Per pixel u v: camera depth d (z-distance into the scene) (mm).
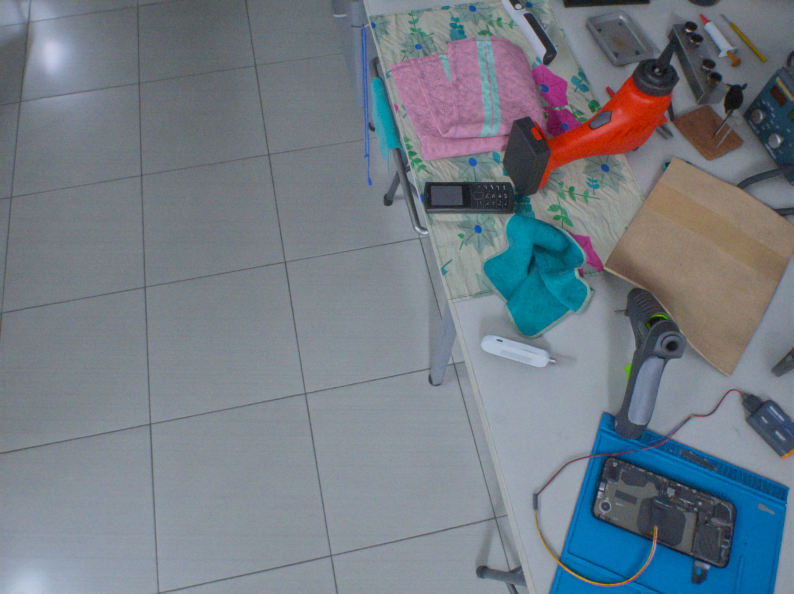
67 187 1818
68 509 1408
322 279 1690
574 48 1016
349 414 1522
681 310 780
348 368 1577
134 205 1791
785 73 855
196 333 1612
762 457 715
